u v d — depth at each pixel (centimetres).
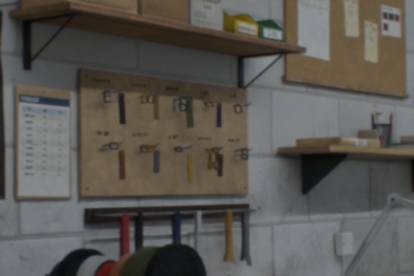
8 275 253.2
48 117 264.5
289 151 346.4
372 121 390.7
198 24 286.2
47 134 264.0
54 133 266.0
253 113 339.4
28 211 259.1
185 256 235.8
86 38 277.7
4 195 237.1
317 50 369.7
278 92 351.7
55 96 266.7
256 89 341.3
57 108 267.1
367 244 366.5
